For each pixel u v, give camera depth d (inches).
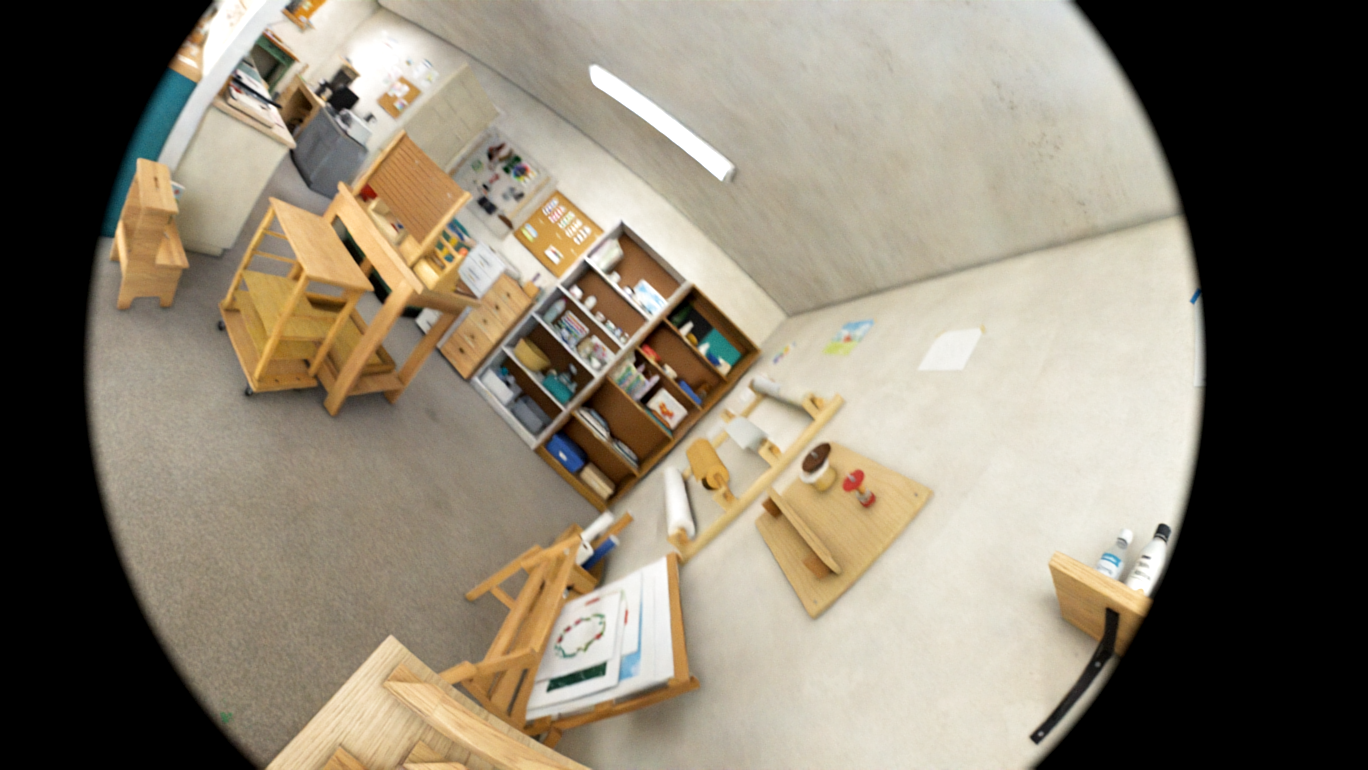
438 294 62.63
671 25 51.87
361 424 65.05
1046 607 10.43
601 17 61.00
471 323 123.45
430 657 37.77
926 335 47.01
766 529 46.18
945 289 49.69
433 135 116.52
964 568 18.84
